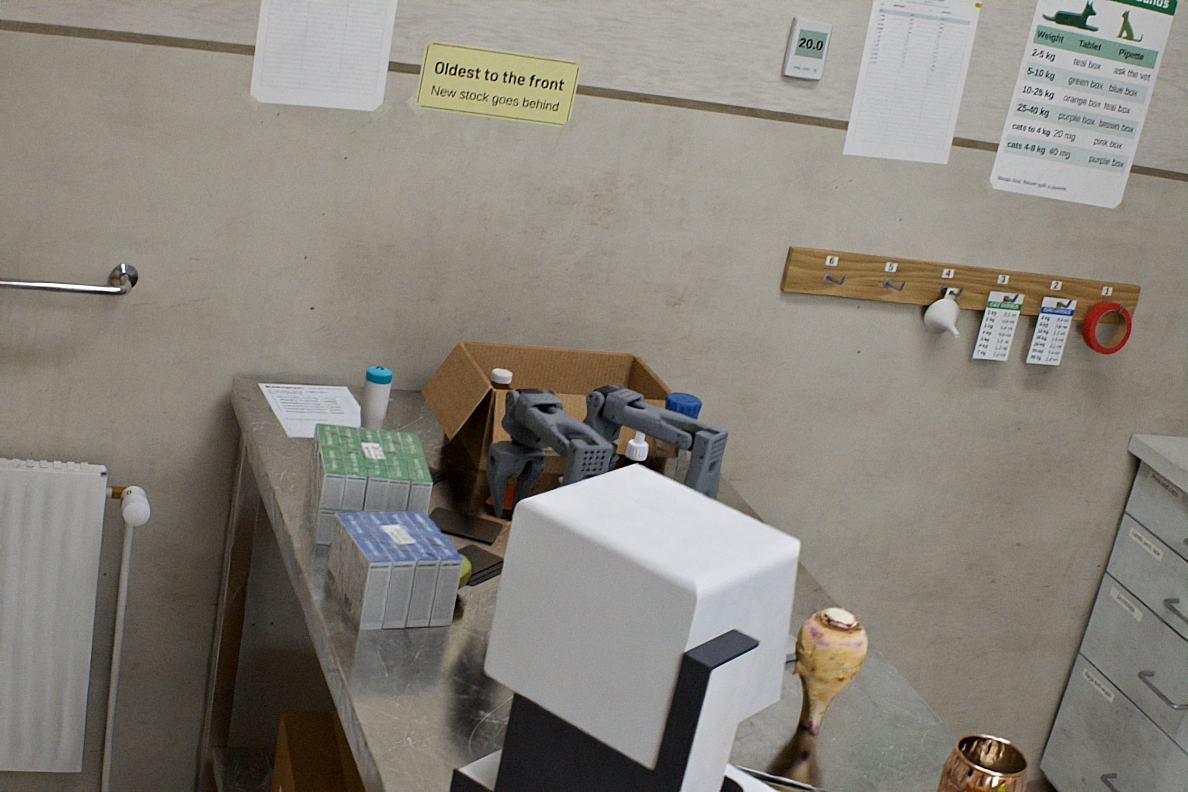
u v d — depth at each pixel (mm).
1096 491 3506
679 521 1653
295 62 2695
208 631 3022
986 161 3134
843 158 3045
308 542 2339
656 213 2978
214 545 2964
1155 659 3393
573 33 2813
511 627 1673
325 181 2783
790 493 3277
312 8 2670
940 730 2175
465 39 2764
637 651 1583
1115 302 3322
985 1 3012
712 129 2950
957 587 3487
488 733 1976
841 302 3154
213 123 2692
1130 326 3302
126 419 2831
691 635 1548
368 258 2854
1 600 2809
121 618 2900
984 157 3129
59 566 2826
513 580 1662
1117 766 3475
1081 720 3601
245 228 2772
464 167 2844
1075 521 3518
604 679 1612
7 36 2543
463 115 2810
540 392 2273
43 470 2751
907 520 3384
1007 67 3075
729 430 3184
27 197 2645
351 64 2723
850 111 3015
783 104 2972
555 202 2915
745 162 2991
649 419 2277
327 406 2799
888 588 3434
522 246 2927
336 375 2914
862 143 3044
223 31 2643
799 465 3259
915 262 3151
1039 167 3172
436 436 2771
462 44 2765
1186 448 3449
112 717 2965
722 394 3151
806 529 3319
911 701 2234
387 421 2791
